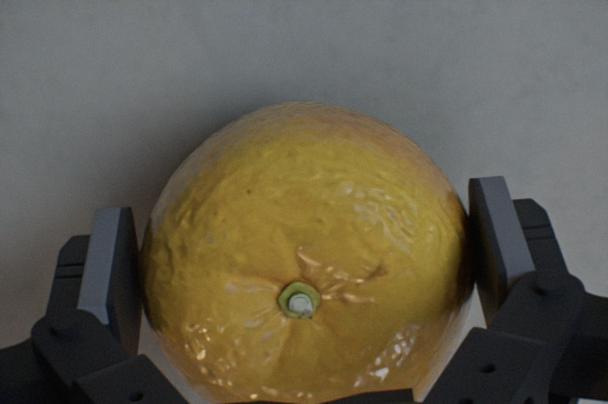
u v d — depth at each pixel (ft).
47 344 0.721
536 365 0.659
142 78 0.931
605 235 0.952
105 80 0.932
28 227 0.964
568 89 0.924
